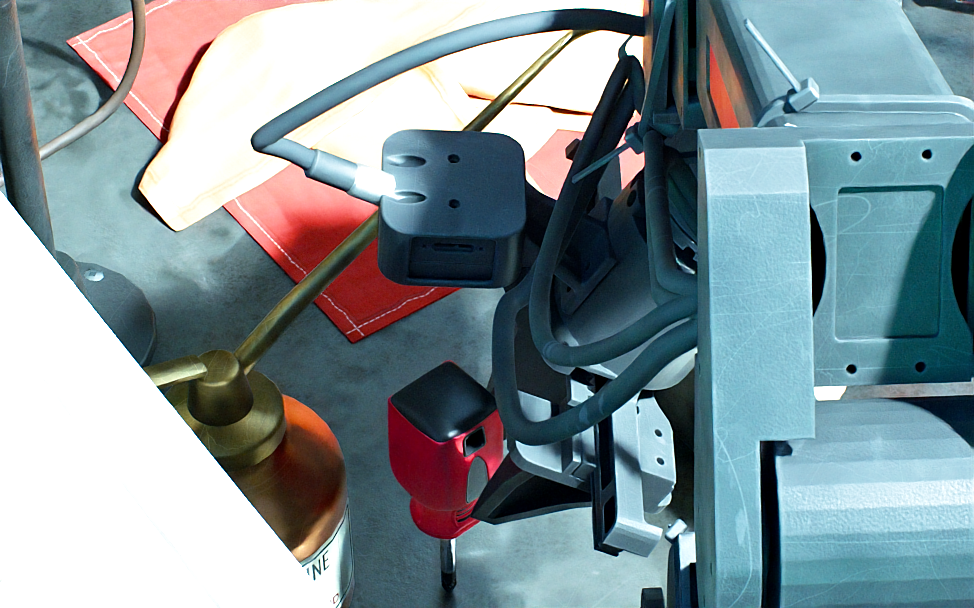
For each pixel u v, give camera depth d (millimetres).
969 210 642
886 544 595
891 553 595
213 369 968
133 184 1220
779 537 597
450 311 1160
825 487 597
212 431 972
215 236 1195
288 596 662
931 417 610
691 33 860
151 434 701
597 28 851
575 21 847
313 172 877
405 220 877
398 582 1055
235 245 1191
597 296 909
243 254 1187
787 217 594
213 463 699
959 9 1301
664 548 1065
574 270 907
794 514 595
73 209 1209
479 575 1057
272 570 668
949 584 596
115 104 1243
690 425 1092
